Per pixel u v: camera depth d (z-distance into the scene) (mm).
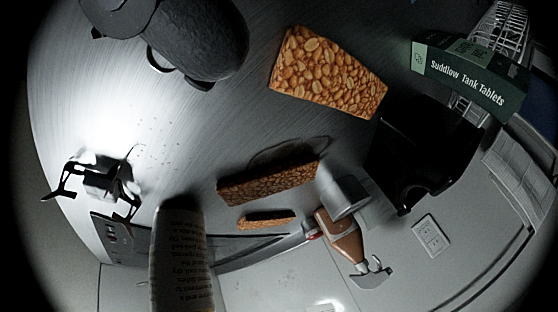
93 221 80
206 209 162
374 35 81
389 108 158
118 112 52
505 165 115
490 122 191
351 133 163
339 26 71
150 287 57
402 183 160
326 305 304
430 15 68
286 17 60
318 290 347
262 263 513
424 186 117
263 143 122
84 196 61
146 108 62
